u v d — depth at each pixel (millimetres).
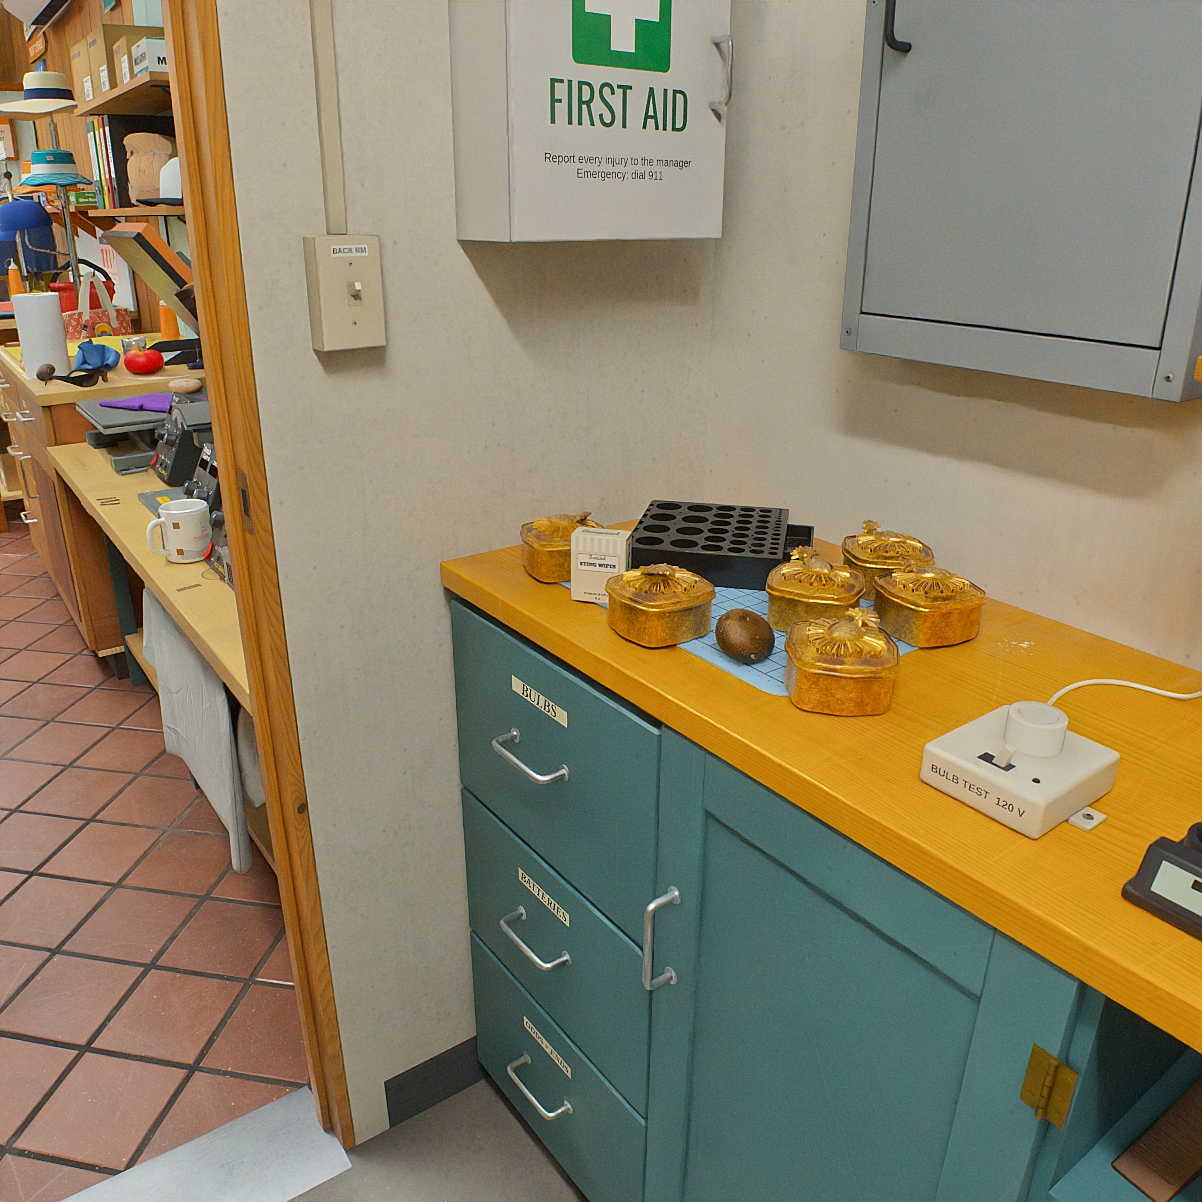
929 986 698
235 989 1737
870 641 837
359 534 1144
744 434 1357
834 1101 814
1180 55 729
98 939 1849
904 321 992
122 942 1843
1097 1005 603
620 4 992
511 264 1153
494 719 1172
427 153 1052
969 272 921
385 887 1325
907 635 960
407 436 1142
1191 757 768
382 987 1377
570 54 977
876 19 937
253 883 2017
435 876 1372
